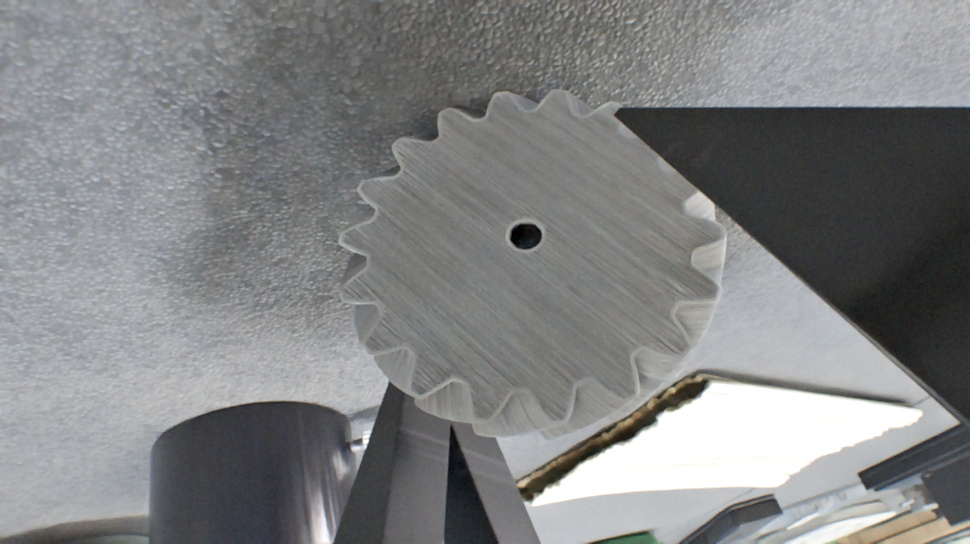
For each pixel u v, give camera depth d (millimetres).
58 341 138
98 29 87
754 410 290
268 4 91
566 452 298
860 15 123
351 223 106
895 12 124
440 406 93
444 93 112
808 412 325
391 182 108
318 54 99
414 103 112
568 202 102
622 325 91
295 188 121
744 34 119
